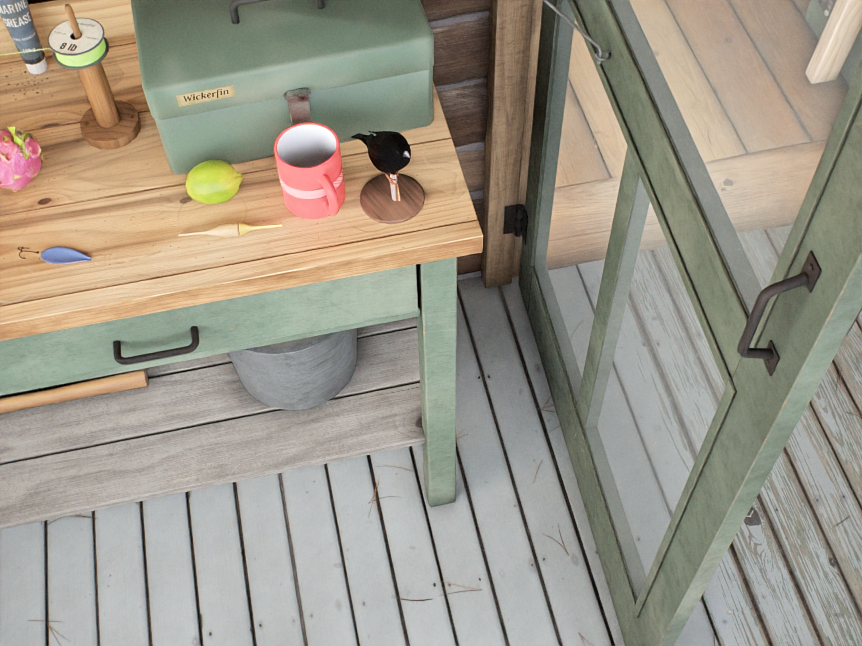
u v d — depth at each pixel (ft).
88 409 6.012
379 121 4.593
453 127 6.233
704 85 8.614
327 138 4.325
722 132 8.308
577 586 6.201
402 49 4.291
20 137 4.245
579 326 7.263
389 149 4.106
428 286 4.614
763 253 7.610
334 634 6.051
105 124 4.631
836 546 6.325
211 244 4.335
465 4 5.531
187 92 4.185
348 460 6.690
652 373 7.039
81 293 4.199
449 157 4.599
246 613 6.127
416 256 4.358
